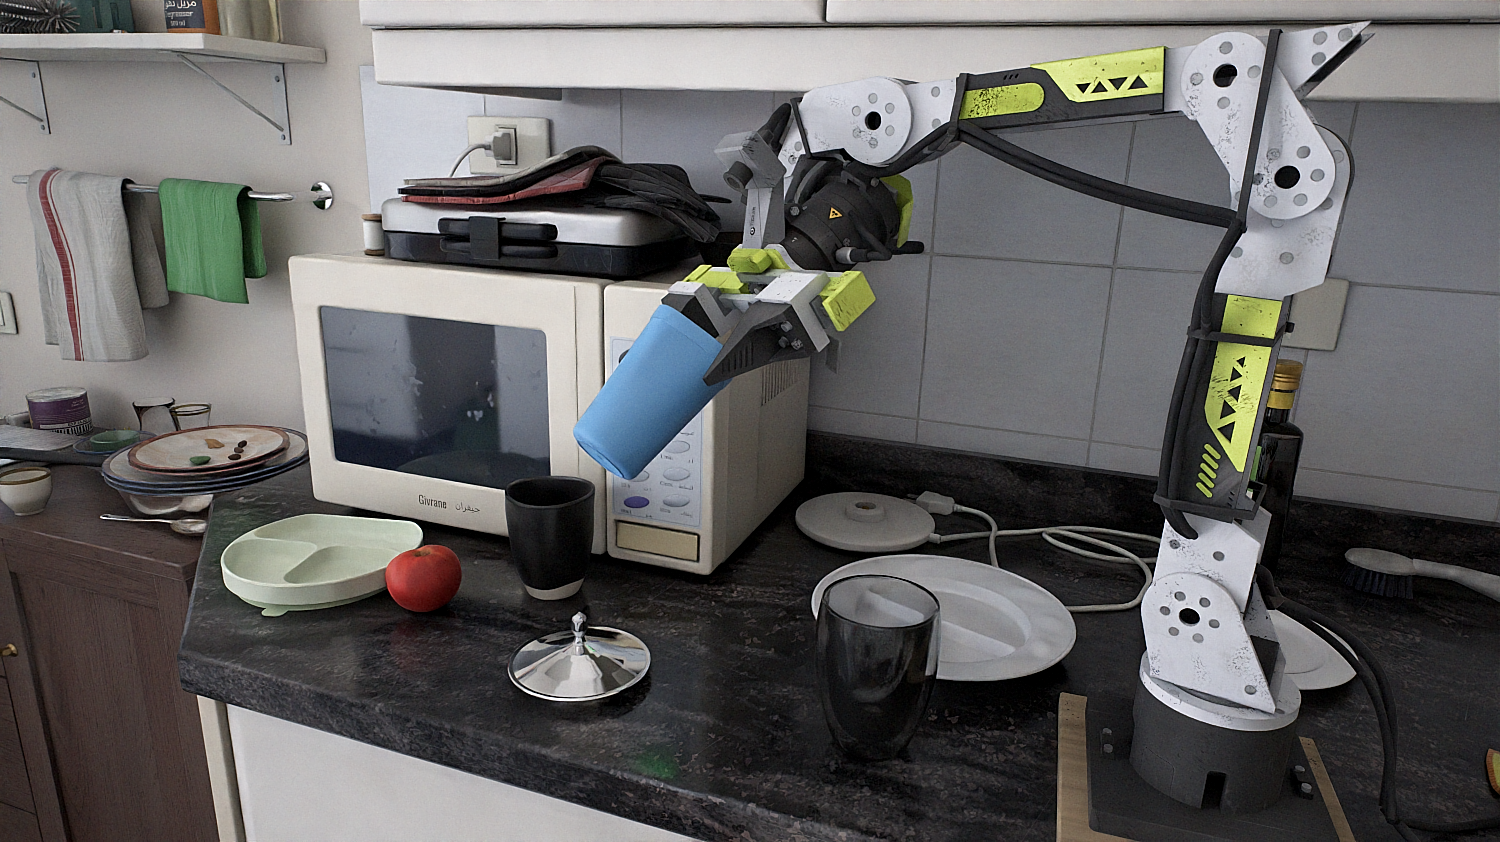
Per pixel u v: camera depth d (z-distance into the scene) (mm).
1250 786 581
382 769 766
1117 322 1053
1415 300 952
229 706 817
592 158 994
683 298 667
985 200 1067
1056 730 713
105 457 1350
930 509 1126
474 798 739
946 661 766
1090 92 544
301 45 1332
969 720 722
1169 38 681
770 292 593
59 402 1564
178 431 1396
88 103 1495
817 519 1053
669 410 586
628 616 860
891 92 609
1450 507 989
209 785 1265
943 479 1148
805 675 775
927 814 618
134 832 1367
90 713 1327
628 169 968
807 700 740
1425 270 942
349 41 1303
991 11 700
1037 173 560
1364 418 995
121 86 1463
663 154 1183
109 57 1368
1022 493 1120
